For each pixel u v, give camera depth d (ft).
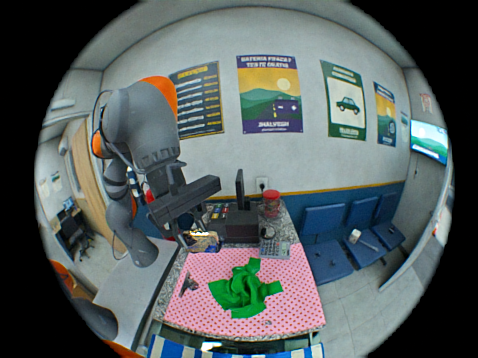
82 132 1.987
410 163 2.436
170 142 0.650
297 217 3.584
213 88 2.364
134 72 1.939
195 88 2.351
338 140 2.681
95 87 1.552
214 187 0.717
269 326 0.813
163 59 1.919
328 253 3.019
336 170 2.991
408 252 1.939
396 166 2.713
